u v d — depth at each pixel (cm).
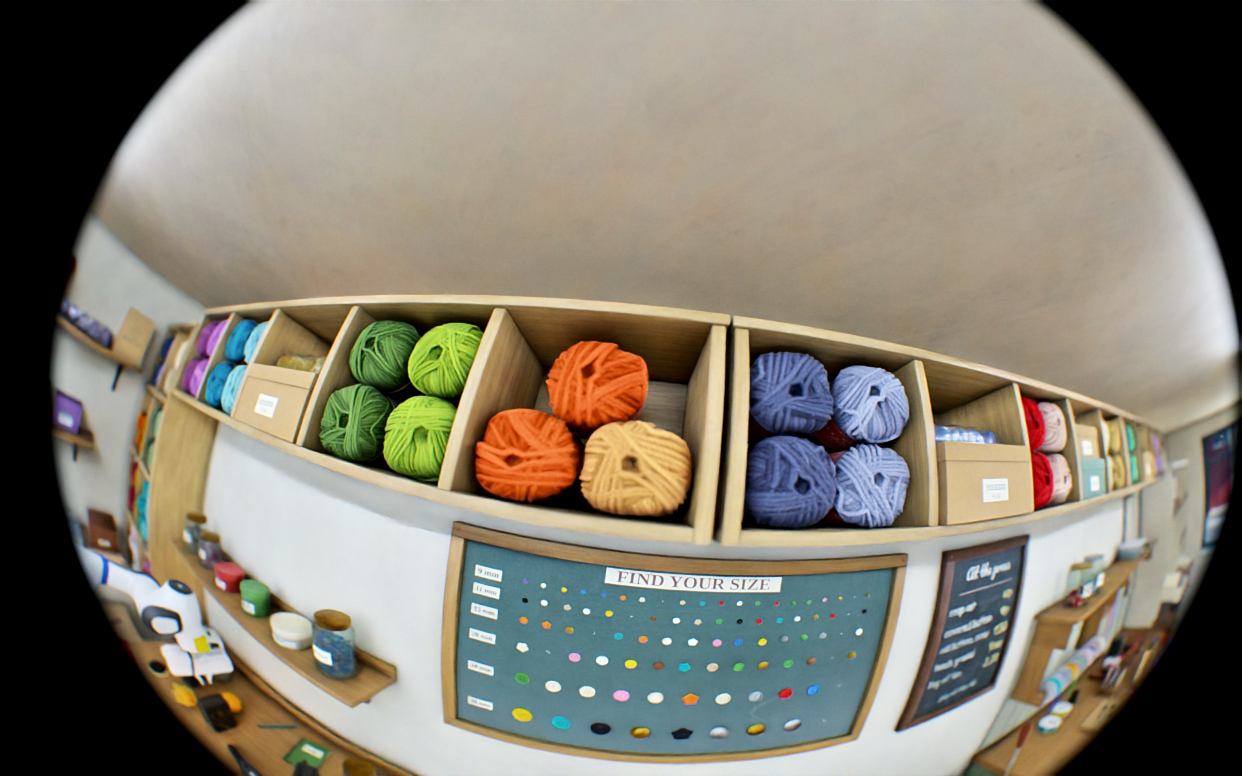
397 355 42.5
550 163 31.8
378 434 38.5
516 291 59.8
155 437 30.5
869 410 39.6
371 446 37.6
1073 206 15.0
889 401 40.3
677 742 36.1
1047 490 33.4
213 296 55.7
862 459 38.0
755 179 31.5
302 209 32.9
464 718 35.7
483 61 17.5
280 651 25.0
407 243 45.5
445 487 33.7
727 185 33.1
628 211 39.1
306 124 18.0
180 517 33.5
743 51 16.5
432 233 43.6
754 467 37.9
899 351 40.8
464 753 31.5
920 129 18.7
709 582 49.7
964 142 17.4
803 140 25.0
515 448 37.0
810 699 39.2
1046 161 12.8
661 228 41.6
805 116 22.1
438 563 49.8
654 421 60.5
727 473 35.7
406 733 31.4
